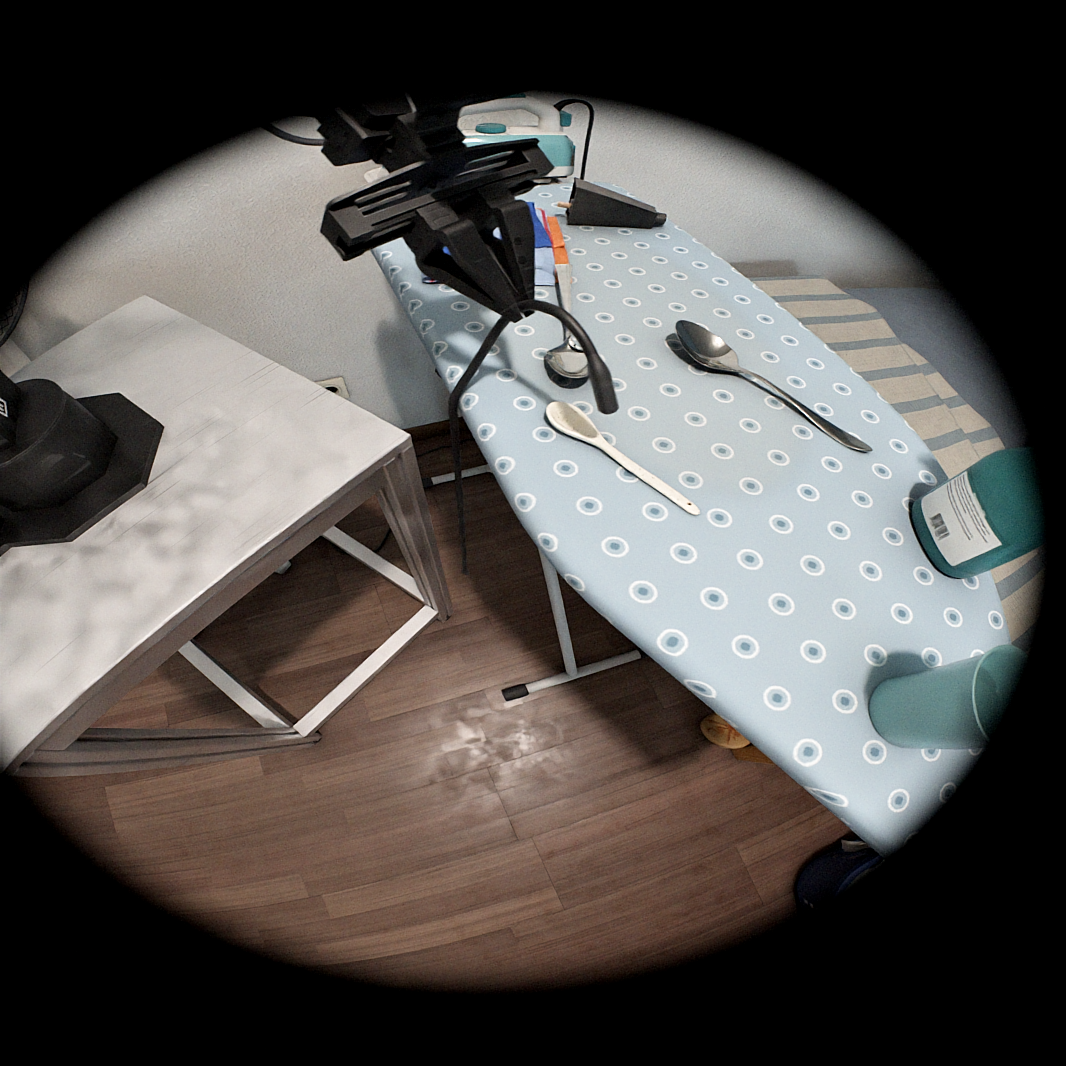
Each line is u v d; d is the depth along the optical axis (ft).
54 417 1.126
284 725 3.026
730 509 1.081
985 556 0.875
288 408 1.477
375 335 3.406
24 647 1.086
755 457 1.157
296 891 2.869
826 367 1.338
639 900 2.867
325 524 1.424
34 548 1.227
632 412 1.223
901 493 1.114
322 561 4.095
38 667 1.063
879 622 0.947
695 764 3.323
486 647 3.745
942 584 0.991
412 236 0.875
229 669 3.627
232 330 2.971
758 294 1.516
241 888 2.854
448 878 2.947
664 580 0.993
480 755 3.357
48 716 1.005
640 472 1.107
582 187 1.569
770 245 3.523
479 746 3.387
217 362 1.589
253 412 1.470
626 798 3.212
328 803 3.174
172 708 3.464
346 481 1.344
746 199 3.007
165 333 1.679
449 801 3.200
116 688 1.150
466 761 3.335
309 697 3.539
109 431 1.343
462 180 0.892
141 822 3.035
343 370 3.638
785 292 3.347
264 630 3.789
